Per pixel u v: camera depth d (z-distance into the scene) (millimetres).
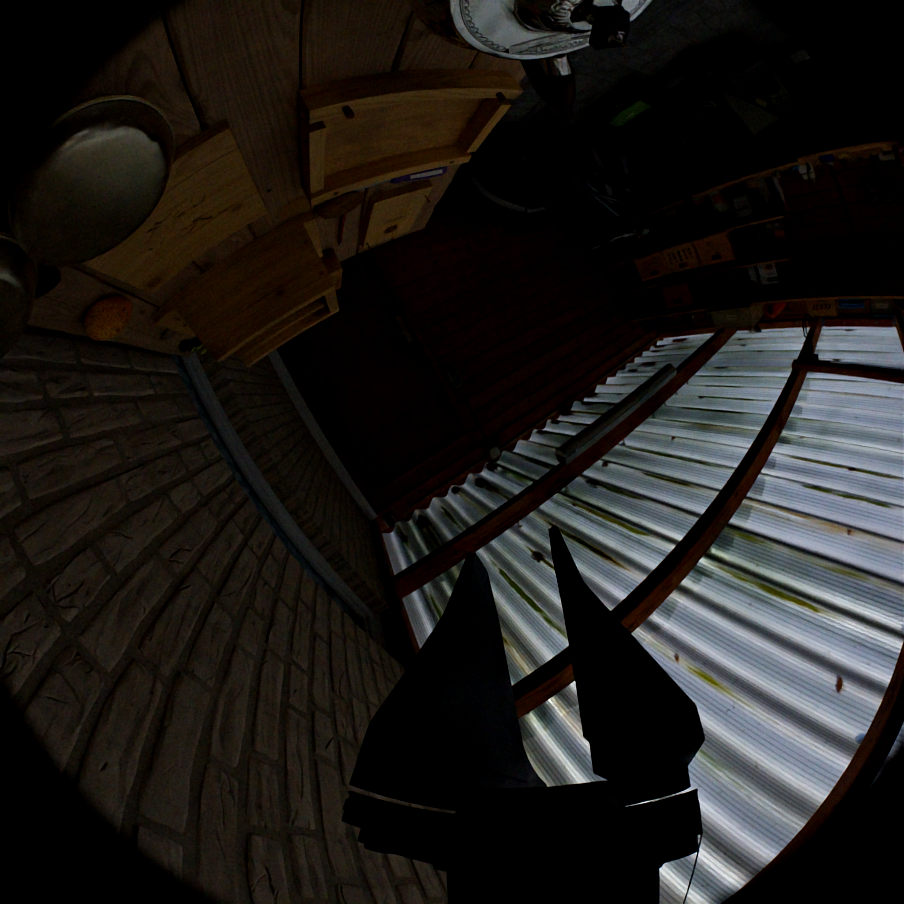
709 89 769
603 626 60
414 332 2315
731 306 1887
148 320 296
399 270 2203
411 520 2481
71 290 120
